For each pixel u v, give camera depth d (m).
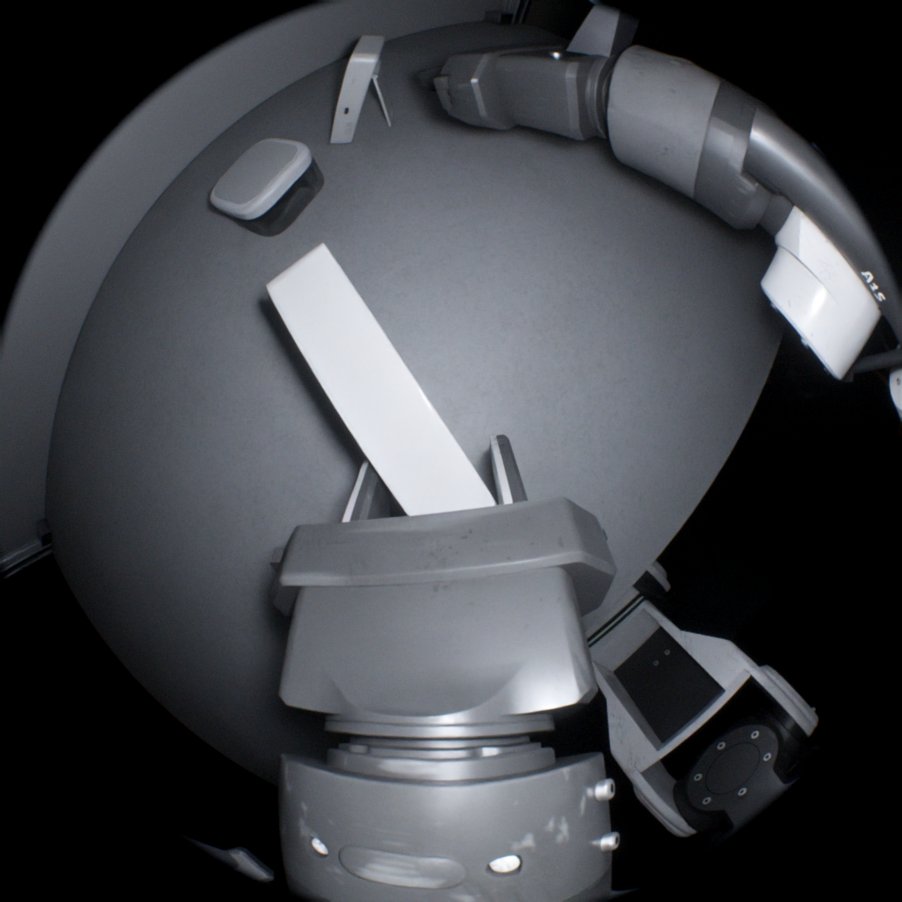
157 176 0.149
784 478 1.138
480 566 0.088
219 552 0.246
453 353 0.239
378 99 0.194
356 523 0.106
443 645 0.073
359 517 0.124
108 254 0.168
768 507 1.146
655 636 0.313
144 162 0.108
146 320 0.211
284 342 0.229
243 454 0.237
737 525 1.134
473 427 0.247
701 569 1.143
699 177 0.068
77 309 0.166
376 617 0.081
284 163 0.154
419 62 0.182
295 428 0.238
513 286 0.235
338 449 0.242
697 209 0.230
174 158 0.149
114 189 0.097
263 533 0.246
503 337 0.240
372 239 0.223
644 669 0.288
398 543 0.098
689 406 0.256
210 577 0.248
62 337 0.159
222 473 0.238
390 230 0.223
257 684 0.267
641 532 0.268
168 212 0.191
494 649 0.071
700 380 0.254
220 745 0.287
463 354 0.240
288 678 0.066
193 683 0.265
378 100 0.195
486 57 0.060
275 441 0.238
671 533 0.271
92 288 0.175
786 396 1.082
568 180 0.223
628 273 0.238
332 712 0.059
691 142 0.054
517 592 0.082
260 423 0.235
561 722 1.210
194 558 0.245
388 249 0.225
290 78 0.158
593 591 0.099
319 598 0.087
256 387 0.232
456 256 0.229
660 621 0.277
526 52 0.059
